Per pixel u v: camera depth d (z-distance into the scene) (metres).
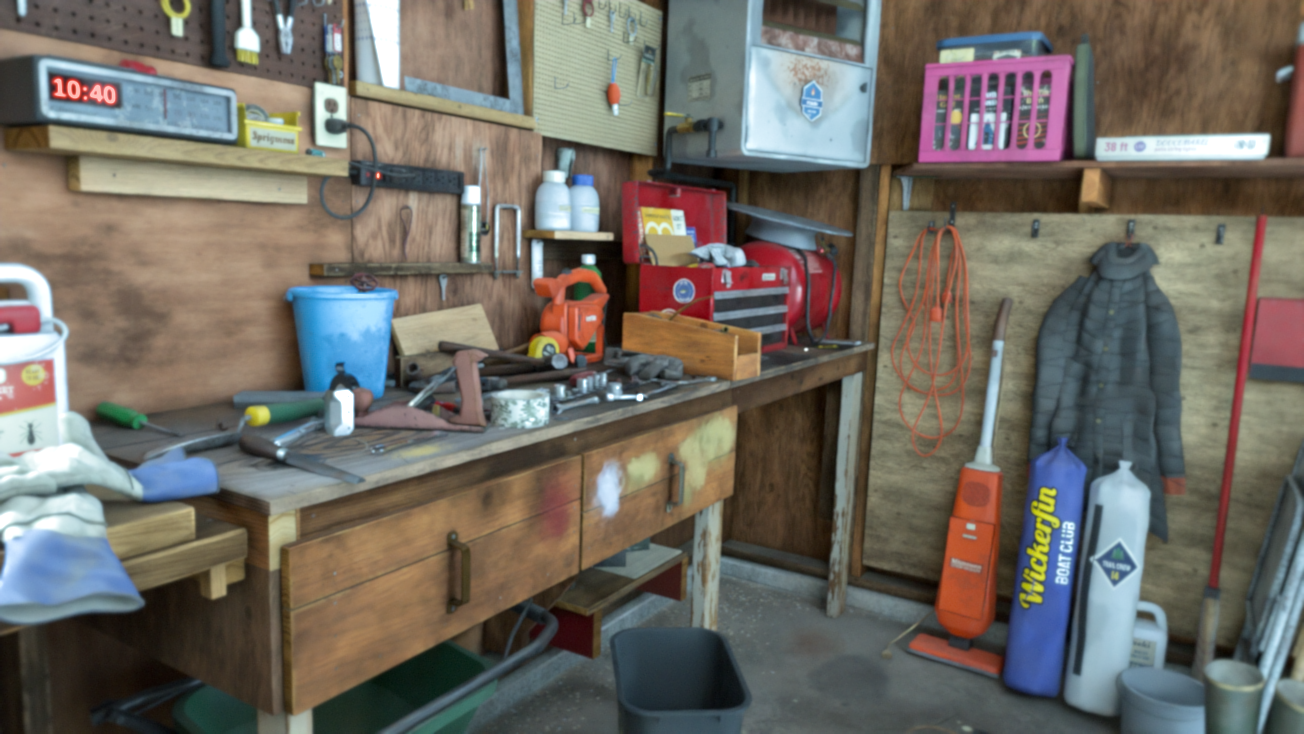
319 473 1.163
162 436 1.342
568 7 2.344
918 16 2.836
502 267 2.227
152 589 1.229
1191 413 2.549
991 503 2.690
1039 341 2.634
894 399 2.997
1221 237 2.412
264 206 1.646
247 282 1.633
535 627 2.496
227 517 1.117
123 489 0.991
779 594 3.228
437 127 1.990
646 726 1.693
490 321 2.211
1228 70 2.427
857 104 2.654
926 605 3.027
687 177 2.921
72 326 1.386
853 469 3.015
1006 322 2.710
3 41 1.267
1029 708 2.489
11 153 1.290
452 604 1.324
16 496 0.905
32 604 0.805
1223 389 2.502
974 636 2.726
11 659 1.403
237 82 1.574
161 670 1.676
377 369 1.679
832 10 2.698
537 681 2.494
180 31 1.467
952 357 2.883
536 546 1.502
